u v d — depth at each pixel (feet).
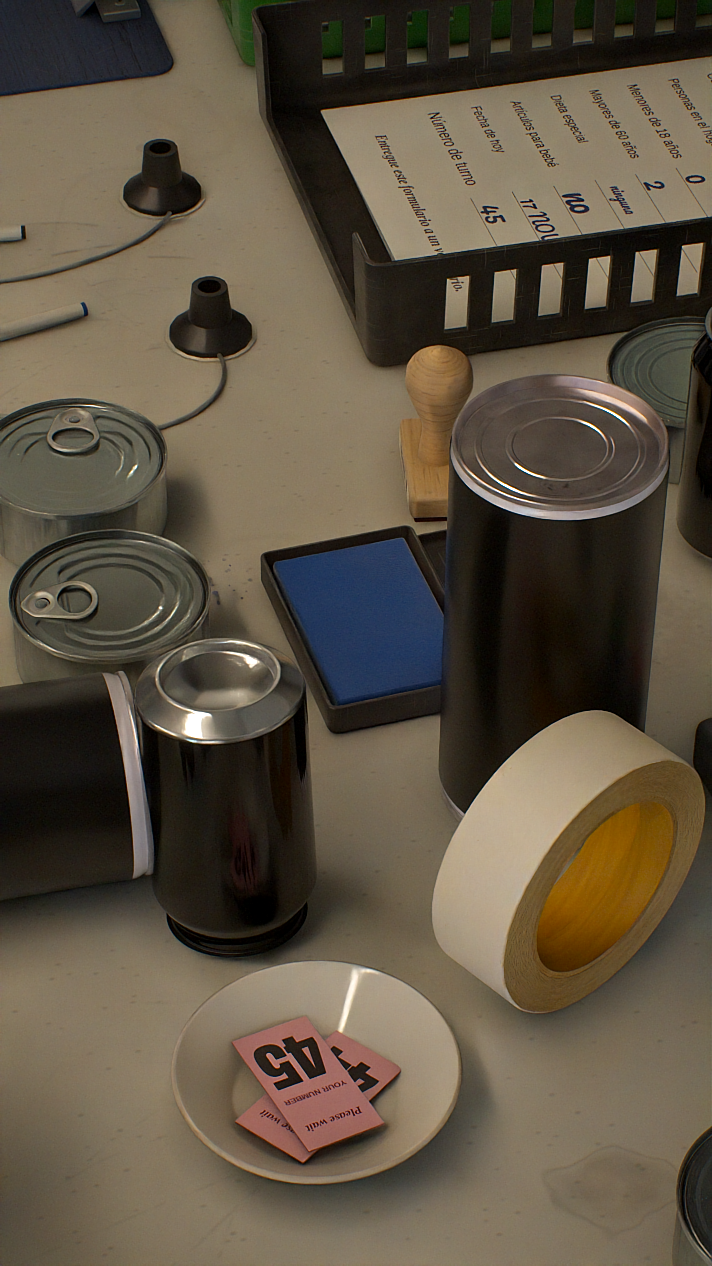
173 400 4.973
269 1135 3.775
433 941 4.084
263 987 3.928
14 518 4.589
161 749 3.851
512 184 5.404
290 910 4.007
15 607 4.406
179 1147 3.820
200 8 5.911
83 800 3.972
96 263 5.263
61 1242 3.709
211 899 3.960
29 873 4.004
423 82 5.668
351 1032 3.922
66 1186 3.773
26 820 3.962
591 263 5.223
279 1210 3.747
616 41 5.720
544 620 3.923
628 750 3.830
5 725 3.989
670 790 3.892
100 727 3.995
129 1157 3.807
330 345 5.089
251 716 3.827
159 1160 3.804
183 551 4.491
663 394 4.805
